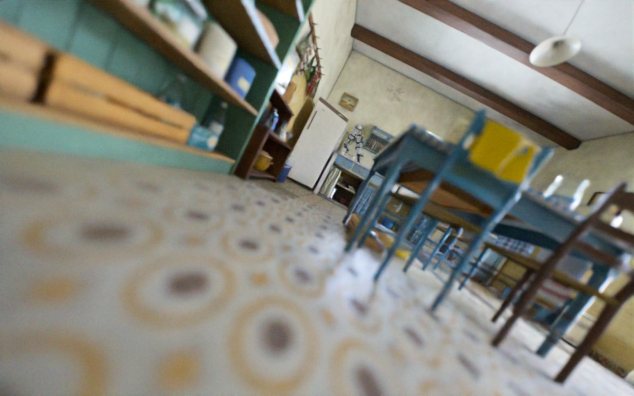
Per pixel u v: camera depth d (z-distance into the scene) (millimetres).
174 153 719
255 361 233
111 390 151
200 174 844
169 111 632
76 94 419
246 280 362
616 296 605
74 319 181
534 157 599
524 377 552
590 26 1413
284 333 293
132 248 296
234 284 337
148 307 228
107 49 605
